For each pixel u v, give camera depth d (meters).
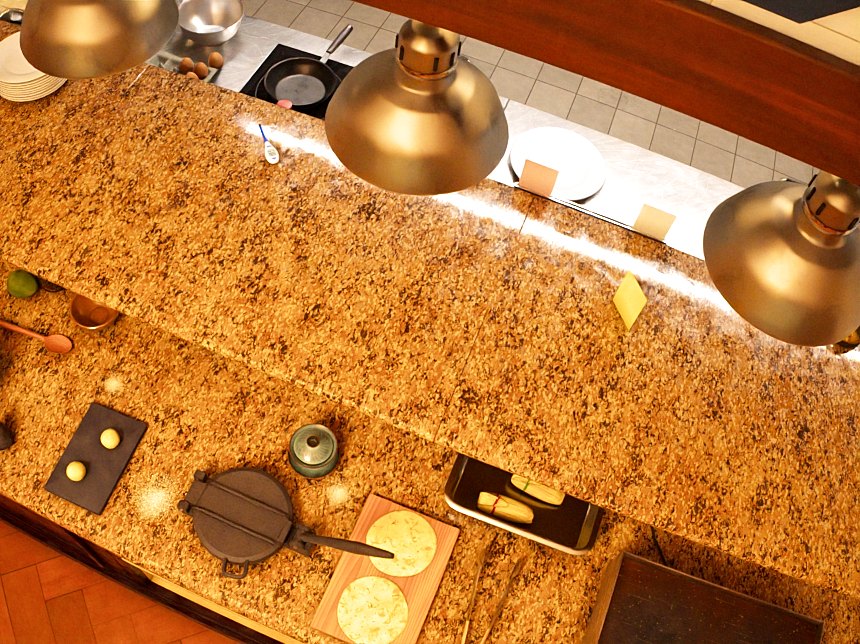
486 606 1.550
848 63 0.868
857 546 1.383
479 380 1.498
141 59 1.418
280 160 1.733
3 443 1.582
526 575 1.590
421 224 1.676
